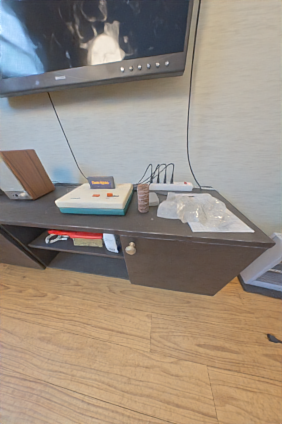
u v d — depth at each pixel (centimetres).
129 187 45.0
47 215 39.0
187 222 33.4
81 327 49.9
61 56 35.1
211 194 50.1
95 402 34.9
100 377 38.8
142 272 45.8
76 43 33.1
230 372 38.8
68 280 67.7
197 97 42.6
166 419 32.4
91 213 37.6
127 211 39.8
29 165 47.1
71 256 69.1
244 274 61.6
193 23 33.2
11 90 42.3
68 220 36.1
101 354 43.2
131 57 33.2
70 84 39.0
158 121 48.7
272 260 47.3
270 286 56.7
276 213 66.5
